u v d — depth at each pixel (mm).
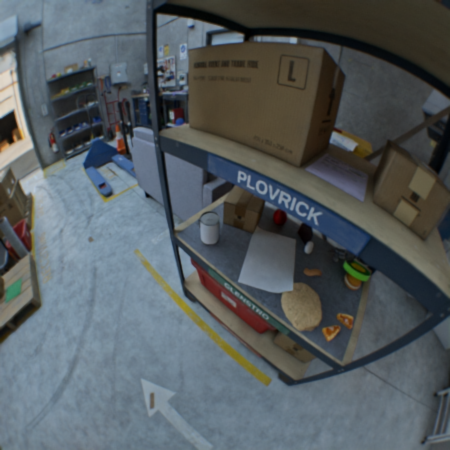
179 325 1064
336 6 174
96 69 2438
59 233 1527
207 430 643
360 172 413
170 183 1353
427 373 589
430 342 766
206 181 1108
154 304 1147
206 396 779
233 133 449
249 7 309
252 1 268
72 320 960
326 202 283
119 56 2869
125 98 3596
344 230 267
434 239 238
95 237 1527
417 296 194
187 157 466
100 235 1550
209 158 409
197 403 748
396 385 646
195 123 526
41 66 1578
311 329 522
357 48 321
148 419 647
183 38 2533
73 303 1050
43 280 1120
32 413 387
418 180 205
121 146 2902
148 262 1384
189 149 445
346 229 263
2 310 702
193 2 284
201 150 417
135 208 1849
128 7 2085
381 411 557
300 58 238
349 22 219
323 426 606
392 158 236
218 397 779
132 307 1112
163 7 274
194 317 1109
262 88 328
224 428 655
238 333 904
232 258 724
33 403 444
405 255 203
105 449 448
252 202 785
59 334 862
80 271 1251
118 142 2840
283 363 786
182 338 1008
